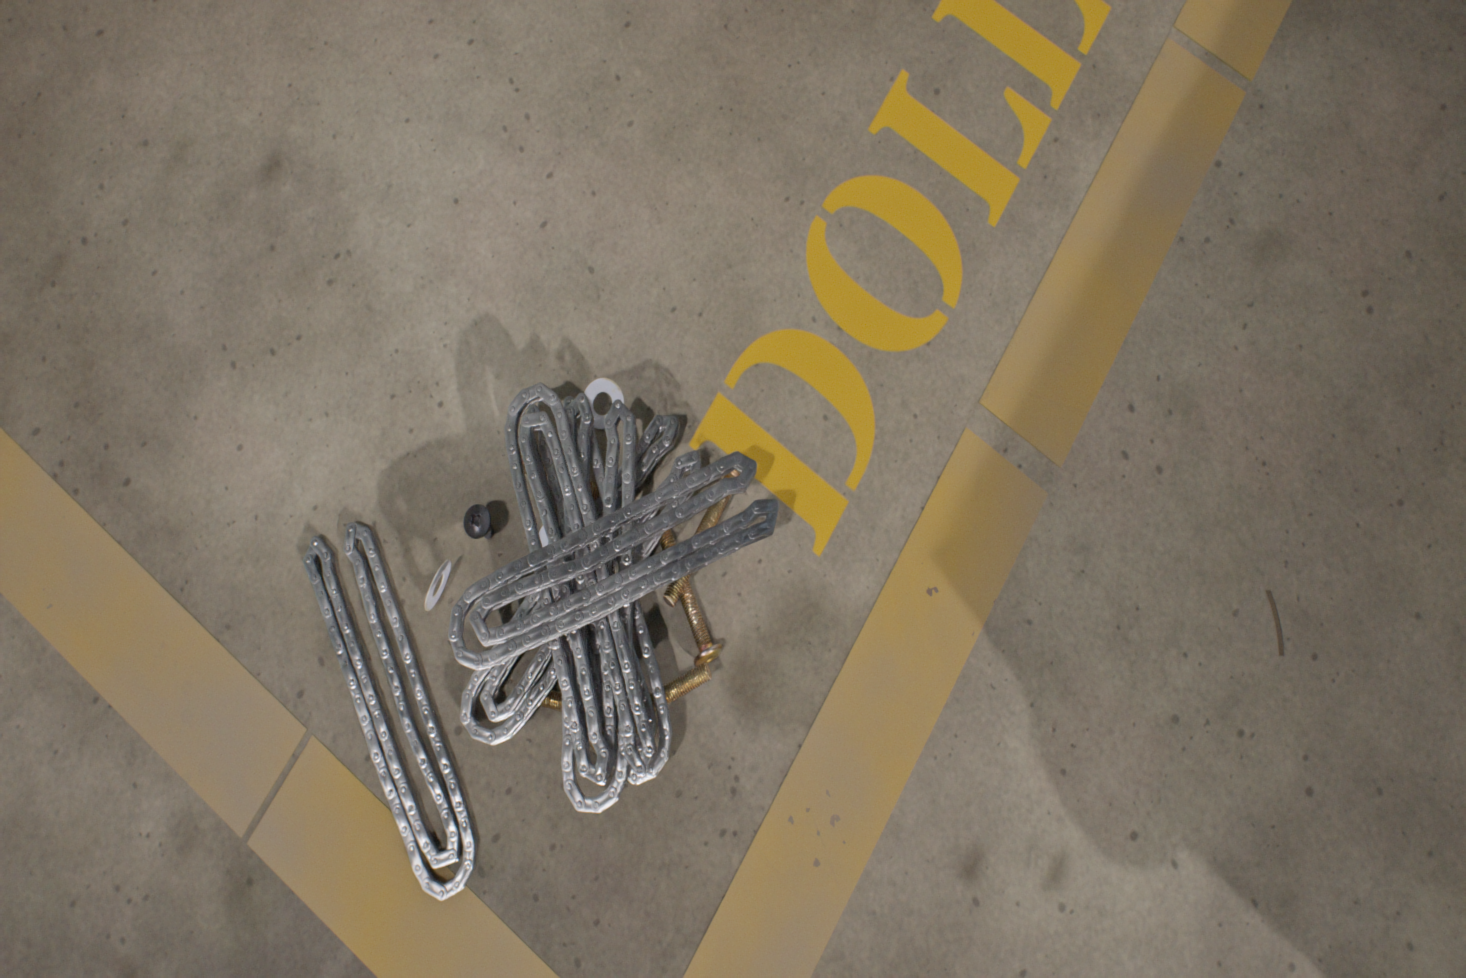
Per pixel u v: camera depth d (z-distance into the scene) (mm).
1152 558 490
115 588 492
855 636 484
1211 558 489
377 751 470
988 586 488
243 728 478
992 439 503
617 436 473
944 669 480
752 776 472
